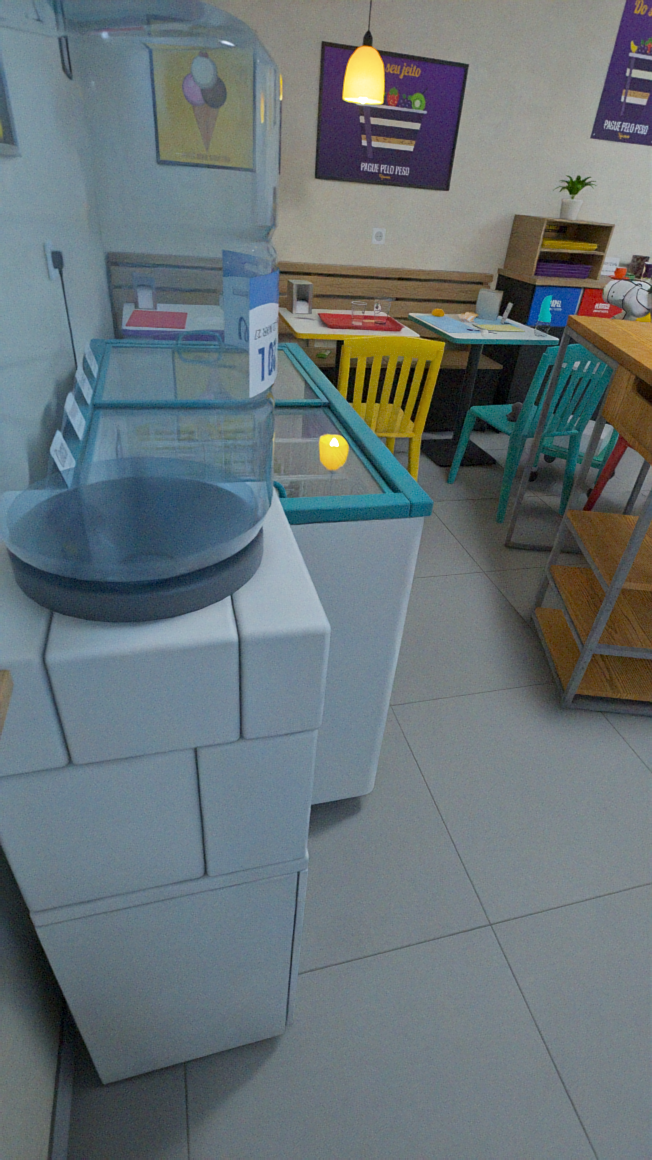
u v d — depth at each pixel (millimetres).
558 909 1313
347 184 3302
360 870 1353
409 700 1818
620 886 1370
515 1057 1080
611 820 1516
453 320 3226
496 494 3141
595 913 1312
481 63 3142
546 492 3214
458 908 1298
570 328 2102
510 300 3683
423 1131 985
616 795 1582
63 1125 921
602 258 3546
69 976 757
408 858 1386
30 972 848
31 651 472
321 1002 1129
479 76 3173
